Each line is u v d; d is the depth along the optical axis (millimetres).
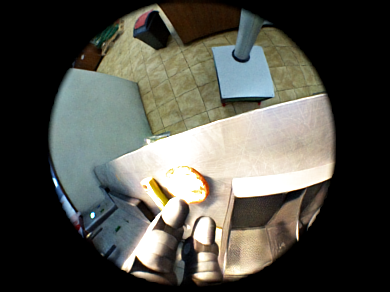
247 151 115
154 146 160
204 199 155
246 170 123
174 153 151
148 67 974
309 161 78
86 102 424
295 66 414
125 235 178
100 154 531
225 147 124
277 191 78
